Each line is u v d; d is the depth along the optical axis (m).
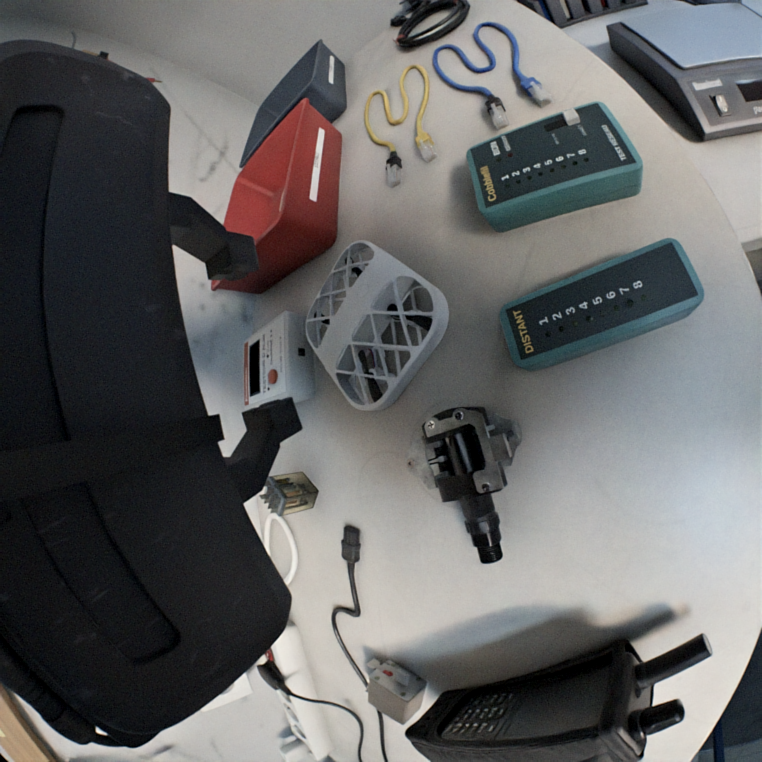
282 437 0.105
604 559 0.110
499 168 0.150
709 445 0.086
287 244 0.269
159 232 0.062
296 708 0.207
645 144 0.109
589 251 0.138
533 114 0.160
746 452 0.071
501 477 0.138
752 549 0.054
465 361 0.184
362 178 0.279
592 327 0.114
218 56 0.320
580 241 0.141
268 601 0.066
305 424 0.285
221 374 0.356
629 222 0.122
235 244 0.100
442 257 0.204
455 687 0.139
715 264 0.088
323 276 0.296
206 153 0.369
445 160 0.211
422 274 0.214
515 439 0.150
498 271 0.175
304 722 0.201
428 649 0.163
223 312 0.374
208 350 0.347
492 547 0.137
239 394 0.371
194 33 0.251
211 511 0.062
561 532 0.129
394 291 0.180
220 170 0.390
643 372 0.115
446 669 0.149
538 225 0.159
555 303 0.126
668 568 0.085
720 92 0.084
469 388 0.180
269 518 0.308
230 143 0.409
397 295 0.179
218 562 0.058
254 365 0.307
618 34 0.134
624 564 0.102
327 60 0.320
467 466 0.153
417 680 0.156
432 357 0.200
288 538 0.278
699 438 0.090
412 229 0.225
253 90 0.425
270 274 0.329
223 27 0.263
